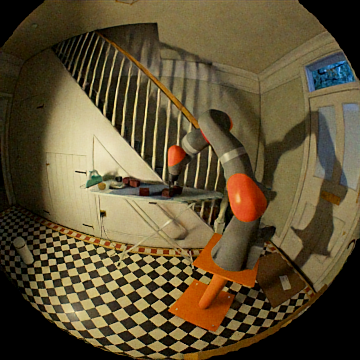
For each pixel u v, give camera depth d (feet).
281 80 4.610
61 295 1.492
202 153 7.132
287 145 4.720
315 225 2.588
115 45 3.600
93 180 3.520
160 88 4.078
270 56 4.165
